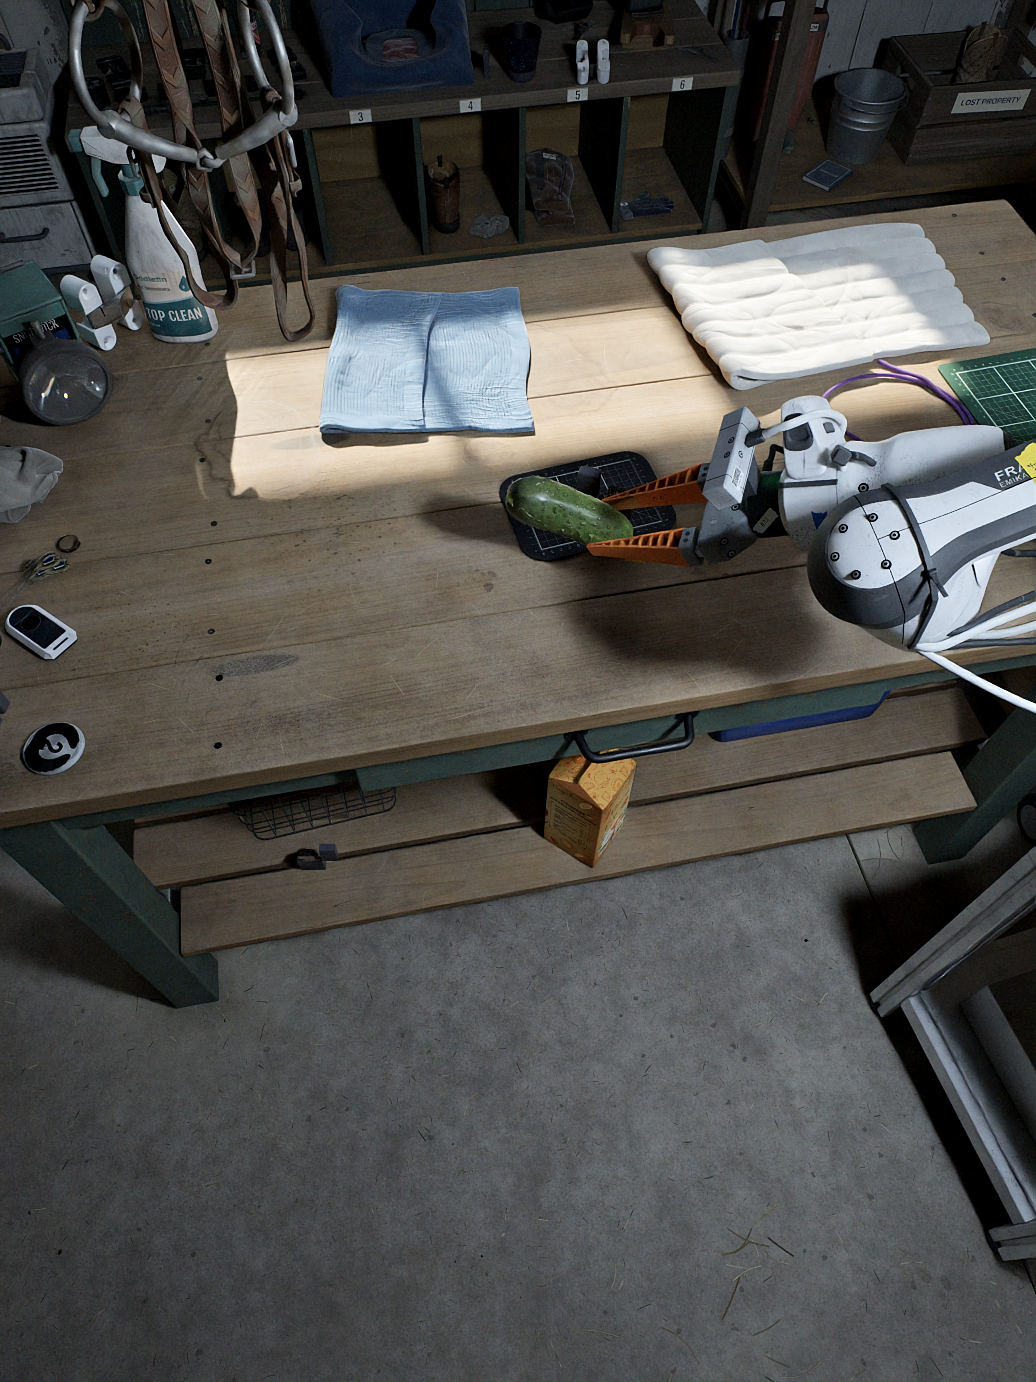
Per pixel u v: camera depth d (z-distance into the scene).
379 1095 1.500
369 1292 1.359
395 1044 1.542
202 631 0.996
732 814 1.502
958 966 1.346
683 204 2.686
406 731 0.931
